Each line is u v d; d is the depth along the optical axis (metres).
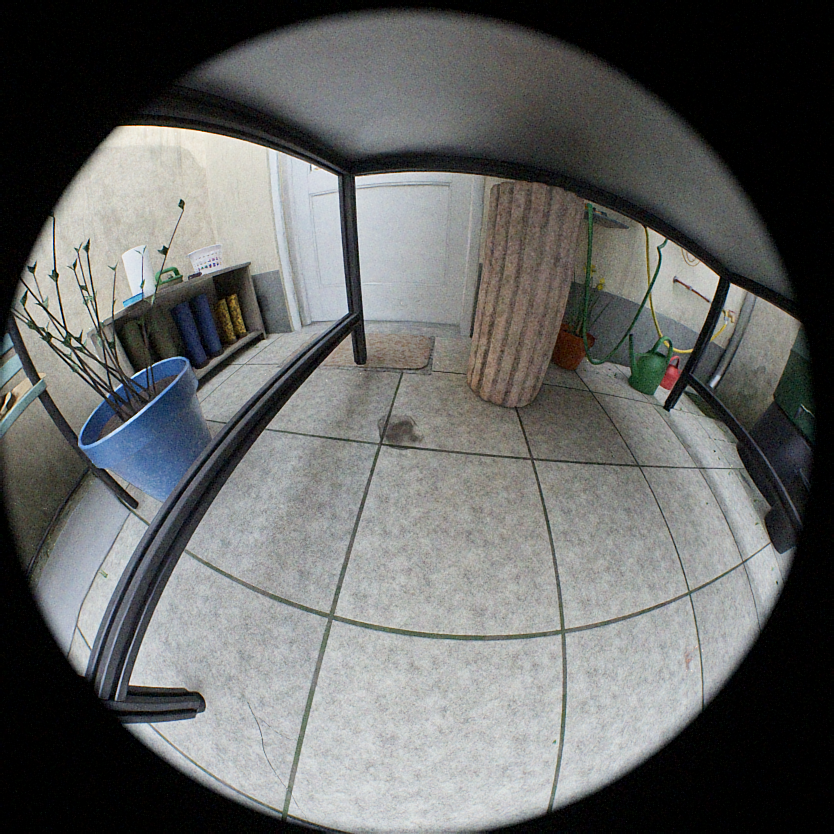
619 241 0.652
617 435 0.613
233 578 0.325
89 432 0.240
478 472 0.529
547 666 0.220
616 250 0.686
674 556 0.295
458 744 0.144
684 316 0.726
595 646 0.222
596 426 0.647
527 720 0.157
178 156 0.378
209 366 0.849
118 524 0.325
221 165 0.582
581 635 0.245
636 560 0.320
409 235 1.006
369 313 1.317
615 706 0.122
